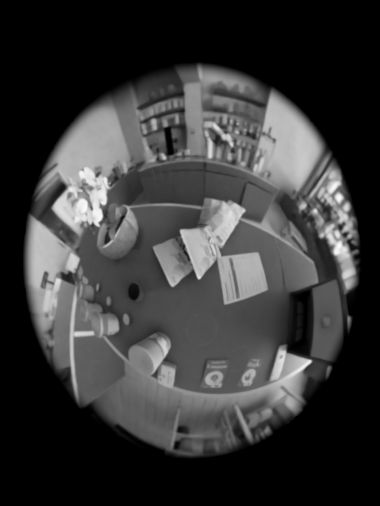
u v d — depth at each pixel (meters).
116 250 0.245
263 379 0.106
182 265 0.225
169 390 0.544
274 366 0.114
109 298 0.250
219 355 0.191
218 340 0.213
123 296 0.270
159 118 0.709
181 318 0.247
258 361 0.152
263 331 0.200
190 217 0.398
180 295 0.274
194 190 1.436
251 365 0.152
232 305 0.253
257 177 0.842
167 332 0.229
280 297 0.235
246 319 0.229
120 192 1.529
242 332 0.214
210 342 0.213
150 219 0.413
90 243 0.417
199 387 0.140
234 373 0.152
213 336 0.220
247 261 0.305
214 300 0.263
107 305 0.250
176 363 0.185
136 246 0.353
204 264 0.214
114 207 0.249
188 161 0.972
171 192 1.529
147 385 0.542
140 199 2.148
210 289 0.277
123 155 1.287
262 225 1.576
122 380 0.477
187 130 1.078
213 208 0.351
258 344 0.184
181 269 0.222
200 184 1.310
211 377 0.156
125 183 1.571
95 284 0.284
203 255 0.213
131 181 1.756
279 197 1.925
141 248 0.347
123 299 0.265
